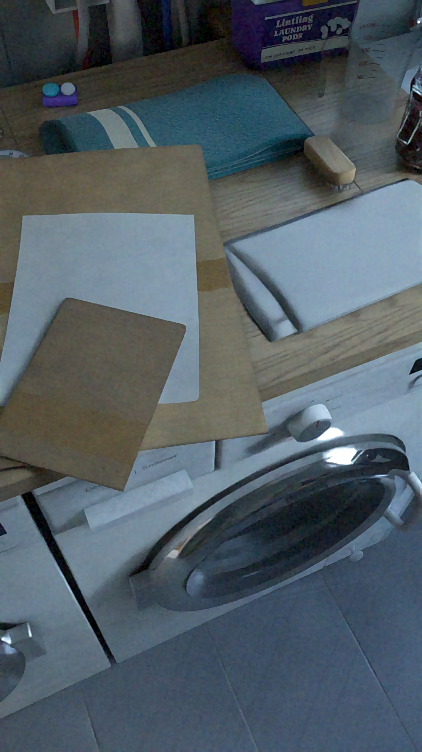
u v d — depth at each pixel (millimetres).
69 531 811
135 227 822
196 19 1160
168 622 1355
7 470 644
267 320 752
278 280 785
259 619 1526
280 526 1312
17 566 826
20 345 725
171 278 785
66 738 1386
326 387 796
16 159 850
